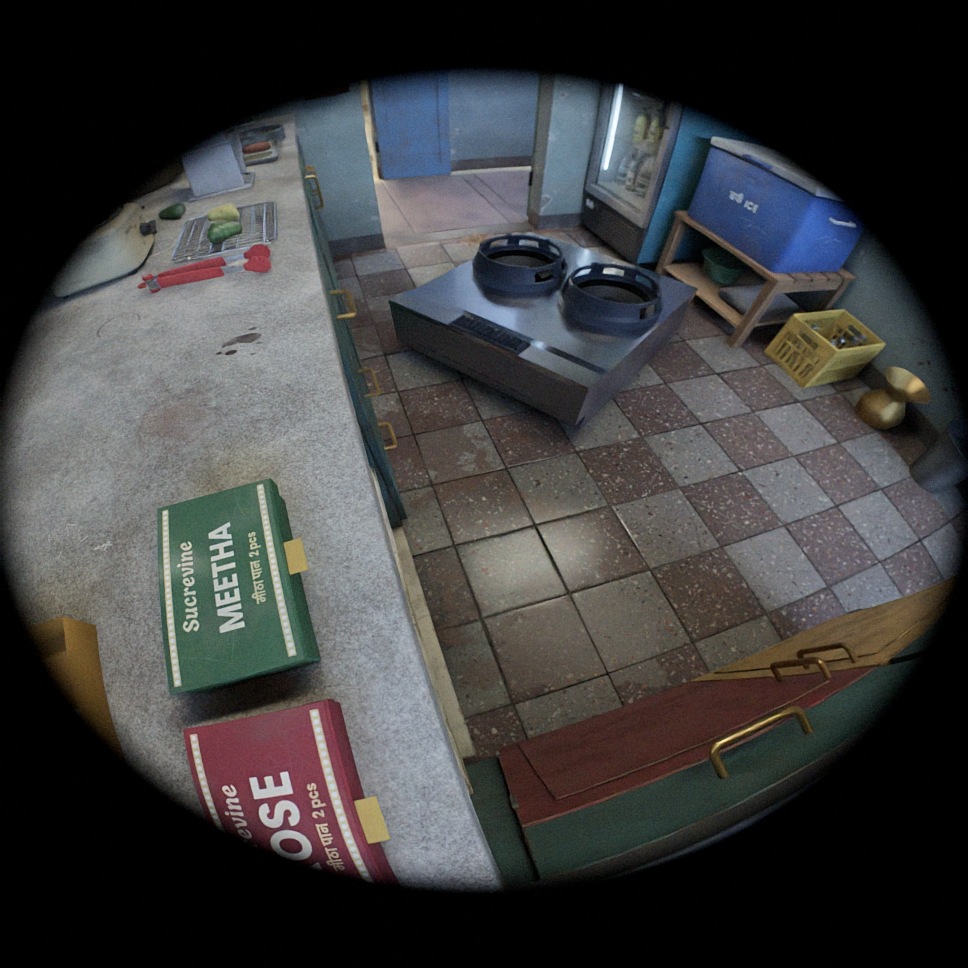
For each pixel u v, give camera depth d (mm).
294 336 472
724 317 1739
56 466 364
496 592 1136
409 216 2476
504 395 1564
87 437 385
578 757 552
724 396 1583
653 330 1382
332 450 377
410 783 233
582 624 1089
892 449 1452
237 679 246
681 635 1071
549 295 1484
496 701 979
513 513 1277
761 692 552
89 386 428
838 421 1526
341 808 195
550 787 447
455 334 1367
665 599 1128
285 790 199
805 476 1370
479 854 209
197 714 250
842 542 1225
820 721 347
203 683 230
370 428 758
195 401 412
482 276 1498
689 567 1181
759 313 1573
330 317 527
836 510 1293
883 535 1238
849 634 682
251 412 403
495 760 800
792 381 1650
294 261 576
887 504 1307
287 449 377
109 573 304
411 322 1461
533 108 2654
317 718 222
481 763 808
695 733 477
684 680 1004
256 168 872
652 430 1475
